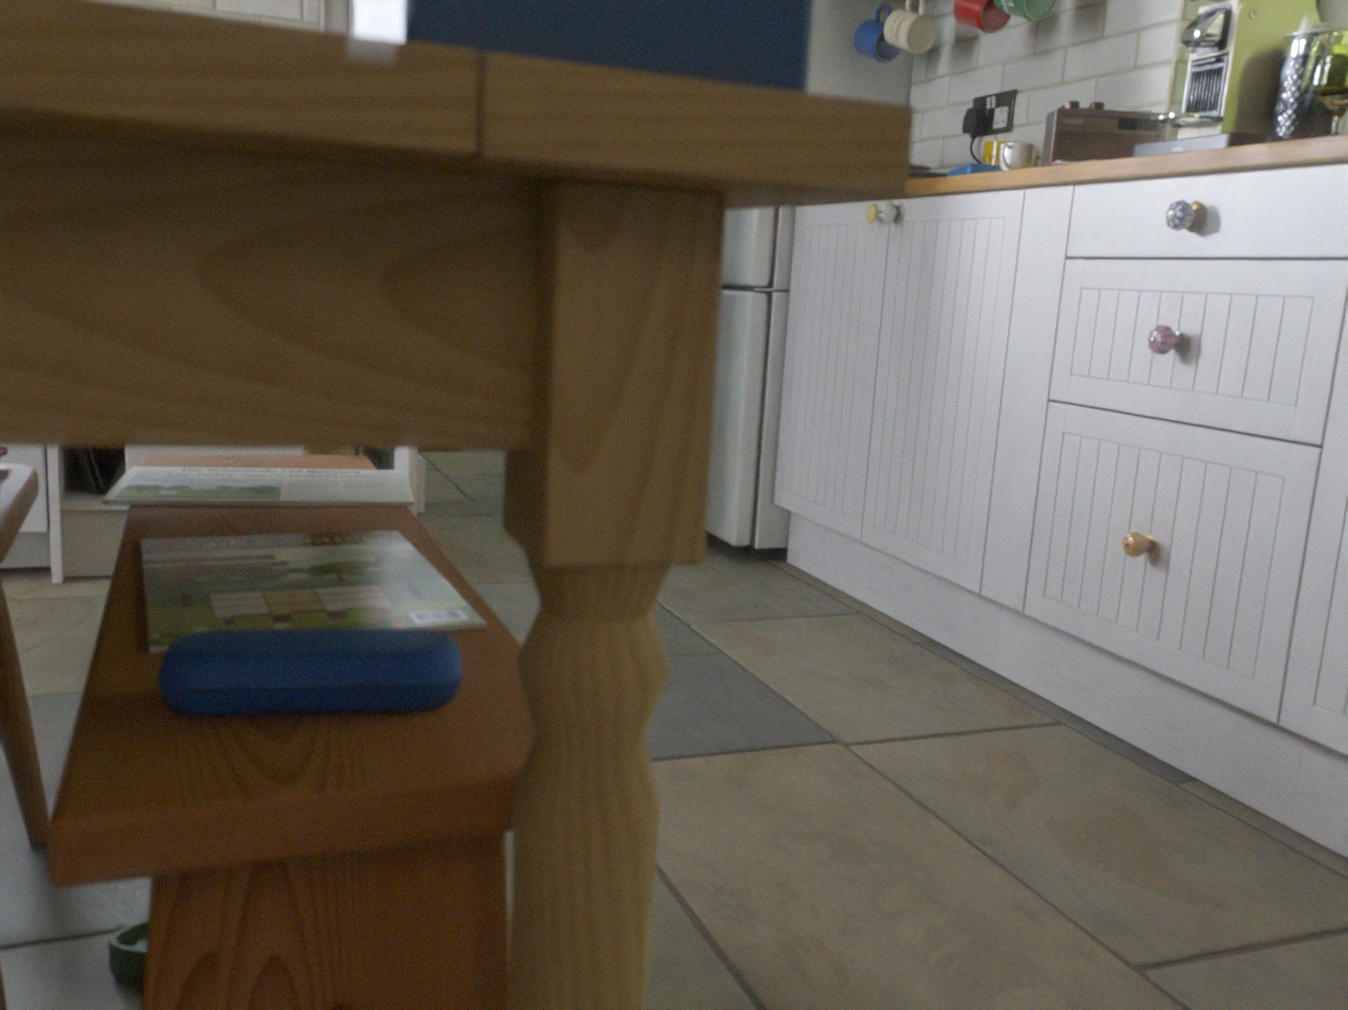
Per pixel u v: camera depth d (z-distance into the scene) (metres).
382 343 0.450
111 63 0.338
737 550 3.144
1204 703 1.777
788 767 1.743
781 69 0.456
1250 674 1.638
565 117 0.387
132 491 1.179
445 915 0.684
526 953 0.522
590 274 0.451
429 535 1.088
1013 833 1.576
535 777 0.513
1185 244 1.733
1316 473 1.539
